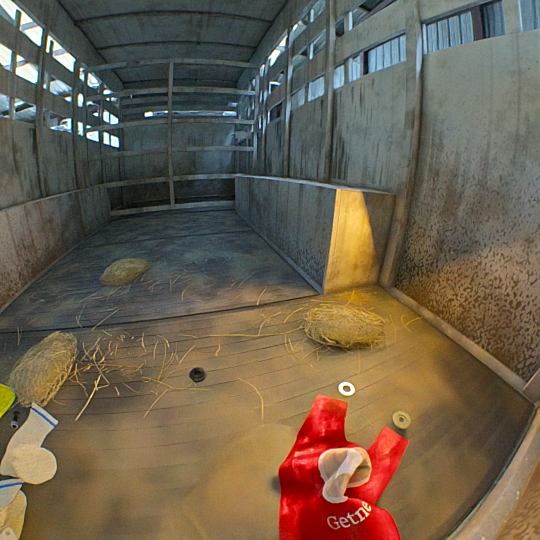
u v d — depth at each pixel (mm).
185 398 388
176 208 2190
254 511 210
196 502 213
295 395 414
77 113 1368
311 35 1044
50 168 1168
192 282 839
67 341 429
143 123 1714
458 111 468
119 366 431
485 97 370
